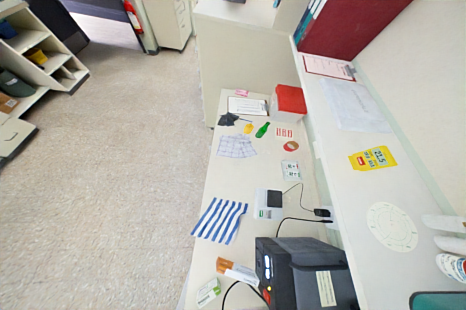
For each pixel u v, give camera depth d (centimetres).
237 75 107.8
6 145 132.2
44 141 155.0
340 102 47.8
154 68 240.5
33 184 134.7
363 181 37.0
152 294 112.7
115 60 234.3
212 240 64.5
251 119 105.2
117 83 211.4
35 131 156.6
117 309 106.1
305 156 94.2
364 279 26.4
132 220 133.8
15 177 135.0
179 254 127.4
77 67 195.6
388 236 30.7
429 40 43.7
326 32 58.4
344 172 37.4
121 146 166.3
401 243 30.5
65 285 107.6
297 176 86.1
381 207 33.9
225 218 69.8
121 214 134.7
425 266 29.3
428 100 42.1
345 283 46.7
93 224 127.7
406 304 25.6
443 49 40.5
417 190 38.5
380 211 33.3
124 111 190.0
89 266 114.5
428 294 26.2
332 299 44.1
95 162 153.2
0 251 110.5
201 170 168.2
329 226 63.2
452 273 27.8
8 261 108.7
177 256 126.5
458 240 29.6
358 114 45.0
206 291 53.0
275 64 98.0
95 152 158.2
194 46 292.6
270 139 99.1
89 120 175.5
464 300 25.1
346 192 34.6
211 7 77.9
